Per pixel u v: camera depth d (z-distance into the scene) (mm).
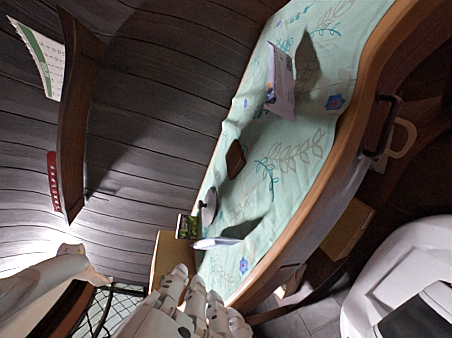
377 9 98
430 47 136
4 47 276
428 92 403
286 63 205
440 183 345
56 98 277
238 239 250
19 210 435
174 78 447
